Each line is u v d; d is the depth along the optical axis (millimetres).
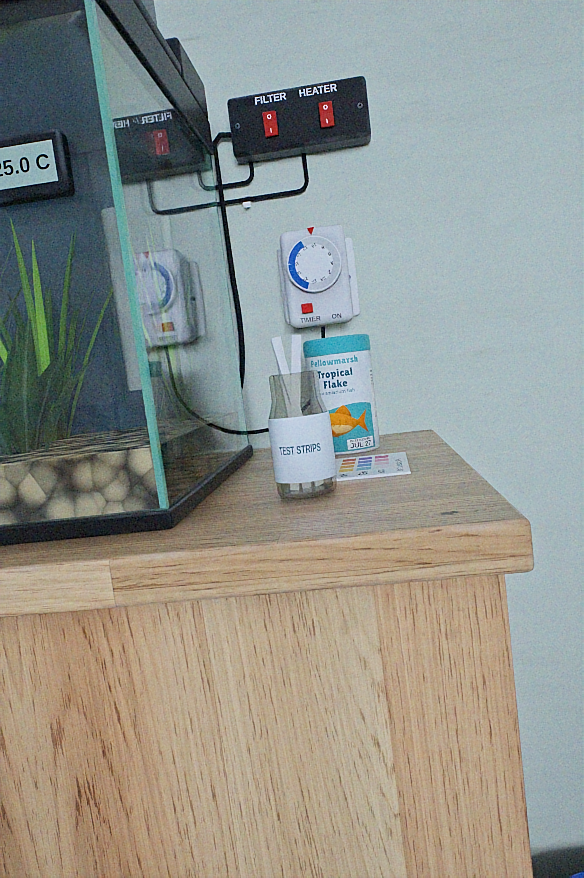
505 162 708
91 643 370
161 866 383
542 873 801
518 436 741
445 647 350
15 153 364
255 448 773
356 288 731
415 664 353
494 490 389
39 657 374
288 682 361
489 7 691
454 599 347
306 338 751
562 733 777
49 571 346
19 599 350
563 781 784
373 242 731
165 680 368
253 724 366
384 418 754
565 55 690
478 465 749
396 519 349
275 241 742
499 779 356
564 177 704
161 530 392
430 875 367
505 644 347
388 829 366
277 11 712
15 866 392
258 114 697
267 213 739
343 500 413
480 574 324
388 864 368
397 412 751
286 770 368
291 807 370
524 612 764
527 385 733
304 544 331
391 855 368
